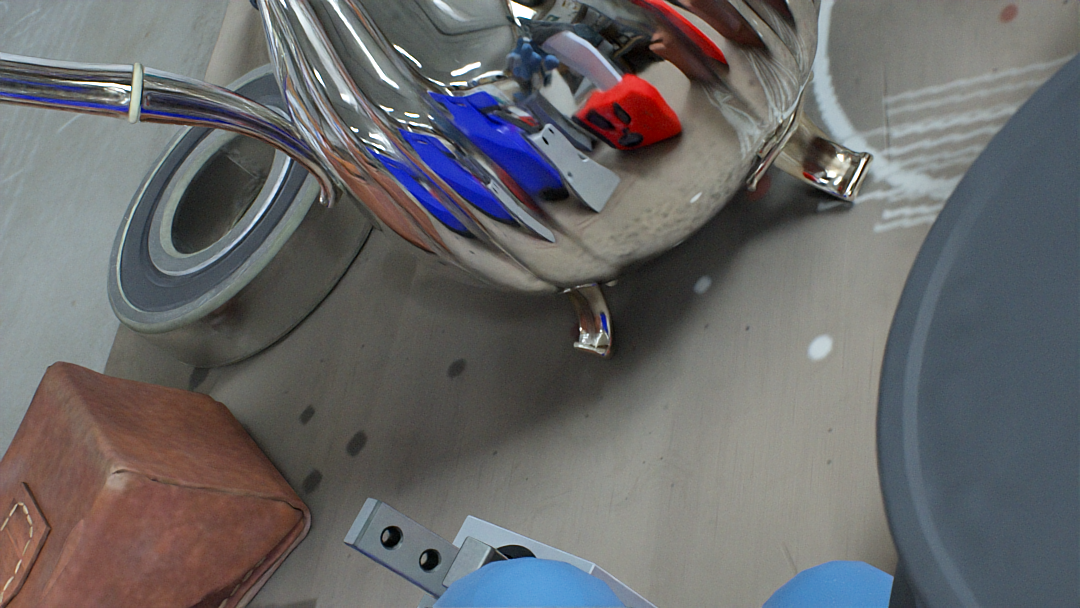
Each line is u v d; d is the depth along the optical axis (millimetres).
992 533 99
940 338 109
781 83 402
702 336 443
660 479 426
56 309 2407
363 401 522
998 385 104
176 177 614
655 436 435
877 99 448
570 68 376
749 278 443
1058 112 112
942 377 107
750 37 392
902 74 447
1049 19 424
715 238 459
